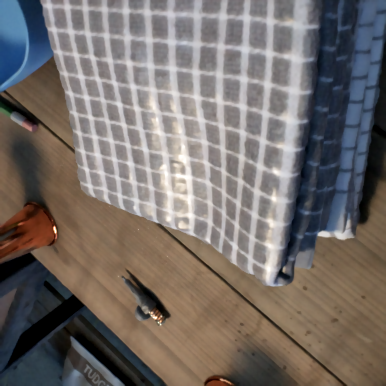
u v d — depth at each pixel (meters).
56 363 1.773
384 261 0.260
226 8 0.181
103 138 0.255
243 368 0.362
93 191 0.281
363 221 0.258
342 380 0.311
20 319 0.888
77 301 1.331
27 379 2.653
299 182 0.189
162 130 0.228
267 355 0.342
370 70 0.217
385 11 0.206
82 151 0.270
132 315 0.416
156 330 0.405
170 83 0.209
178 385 0.420
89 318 2.020
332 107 0.189
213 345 0.371
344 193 0.226
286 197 0.190
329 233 0.252
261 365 0.349
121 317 0.427
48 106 0.367
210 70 0.194
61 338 1.672
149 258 0.372
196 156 0.225
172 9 0.193
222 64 0.190
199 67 0.196
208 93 0.199
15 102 0.389
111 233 0.387
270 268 0.205
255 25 0.173
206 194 0.234
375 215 0.253
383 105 0.228
